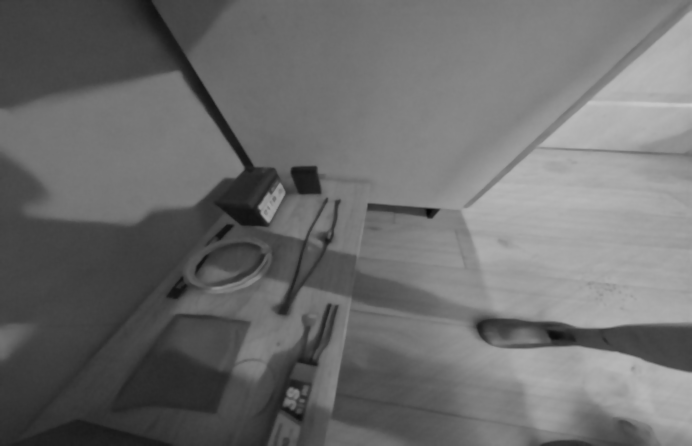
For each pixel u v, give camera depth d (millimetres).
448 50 241
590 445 289
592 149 959
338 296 286
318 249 346
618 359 372
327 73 281
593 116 822
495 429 309
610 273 498
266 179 354
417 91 288
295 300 283
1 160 176
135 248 293
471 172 421
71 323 239
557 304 445
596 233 593
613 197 712
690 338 198
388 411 324
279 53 266
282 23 237
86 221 236
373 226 620
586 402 330
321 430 192
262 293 290
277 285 299
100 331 269
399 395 338
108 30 227
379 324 418
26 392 213
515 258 532
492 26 218
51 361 228
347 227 383
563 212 659
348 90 299
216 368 223
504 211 664
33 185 195
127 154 265
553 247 557
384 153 403
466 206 541
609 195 720
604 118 824
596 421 314
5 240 185
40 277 209
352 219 398
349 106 321
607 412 322
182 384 214
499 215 651
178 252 365
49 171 203
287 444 171
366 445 298
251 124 378
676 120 797
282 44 256
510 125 317
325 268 319
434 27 224
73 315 239
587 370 360
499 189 751
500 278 491
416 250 553
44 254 209
